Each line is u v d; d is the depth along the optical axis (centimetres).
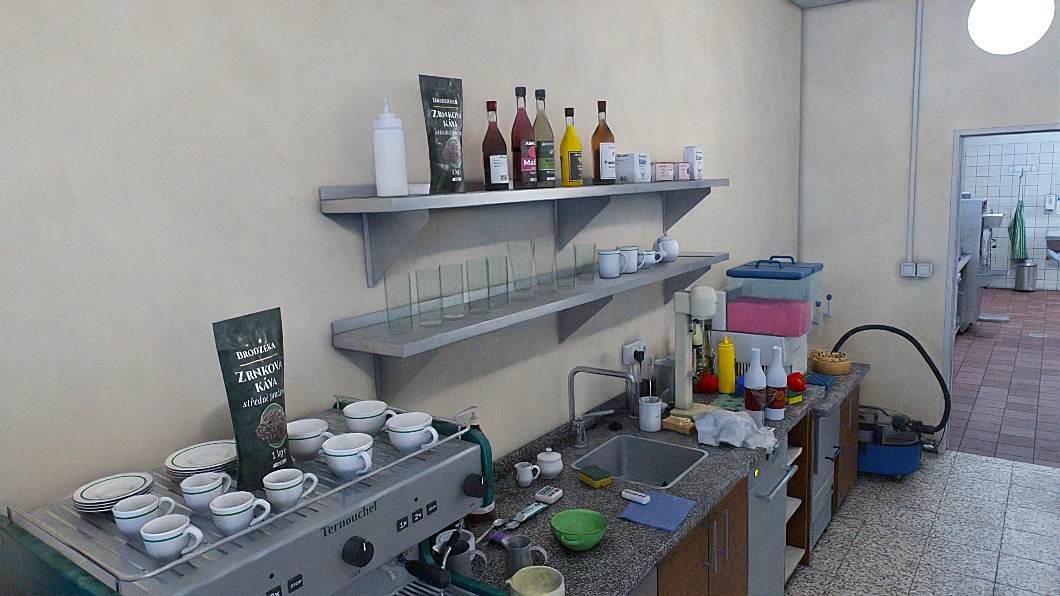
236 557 99.3
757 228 419.0
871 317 467.6
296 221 163.8
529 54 231.2
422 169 195.3
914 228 444.6
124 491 118.6
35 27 120.2
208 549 95.1
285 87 159.5
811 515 330.8
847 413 371.4
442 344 169.6
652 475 258.4
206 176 145.9
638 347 298.4
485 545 187.5
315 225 168.1
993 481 413.0
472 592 147.2
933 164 433.2
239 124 151.1
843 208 467.7
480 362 220.3
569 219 246.1
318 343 170.8
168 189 139.8
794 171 471.3
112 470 134.4
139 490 115.6
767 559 274.8
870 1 440.1
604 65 269.2
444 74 200.1
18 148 119.3
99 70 128.6
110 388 133.3
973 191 1046.8
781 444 280.9
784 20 436.5
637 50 289.2
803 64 469.0
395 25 184.5
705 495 211.1
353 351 179.6
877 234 457.8
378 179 158.4
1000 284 1044.3
